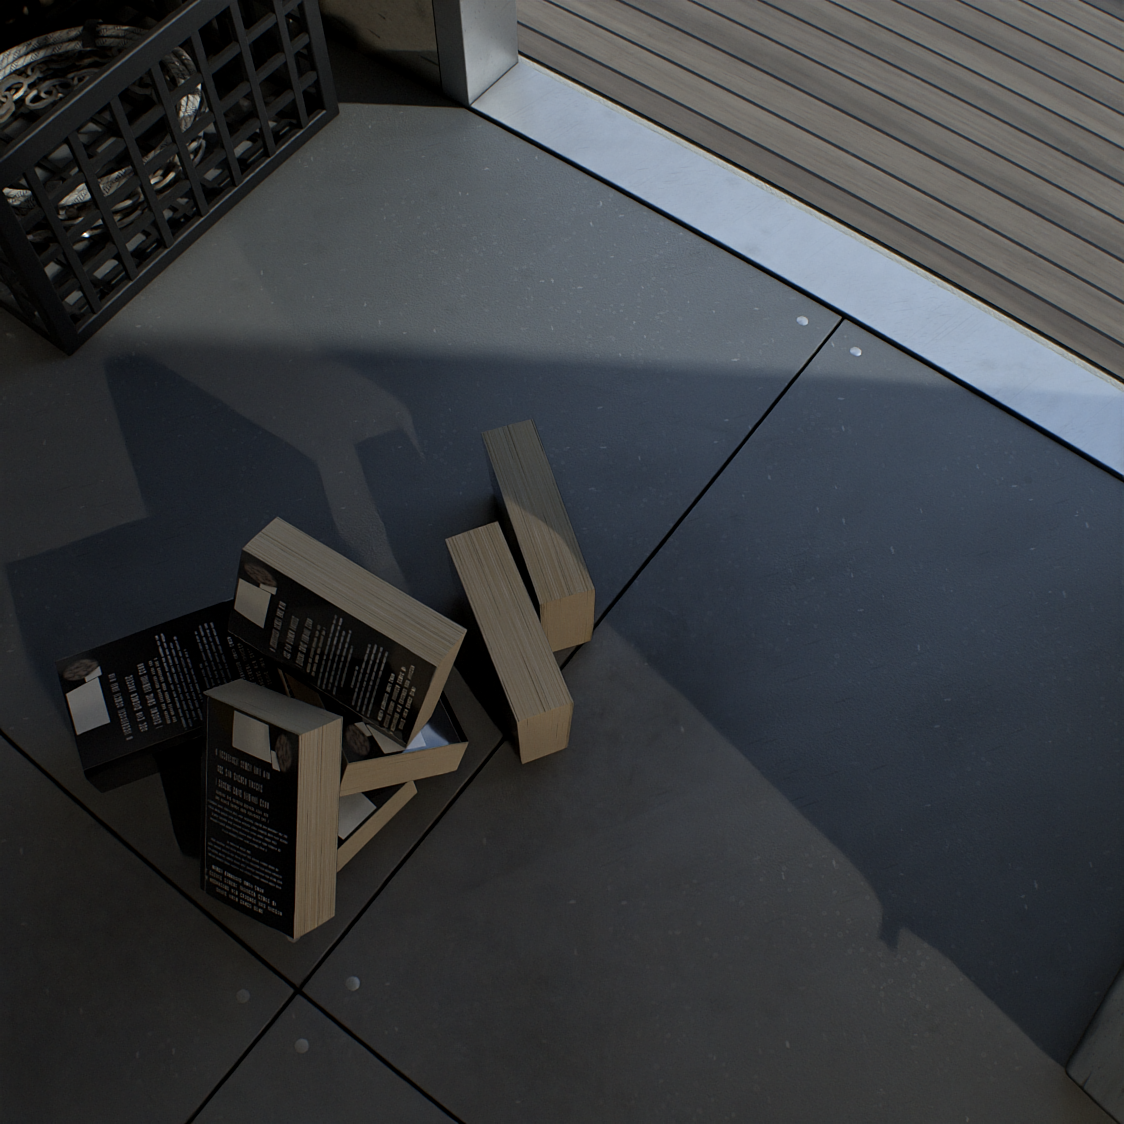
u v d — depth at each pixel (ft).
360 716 3.309
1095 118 4.655
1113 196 4.483
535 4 4.944
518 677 3.326
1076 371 4.127
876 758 3.581
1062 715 3.626
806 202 4.483
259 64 4.725
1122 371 4.146
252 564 3.147
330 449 4.050
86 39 4.588
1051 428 4.031
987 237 4.398
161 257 4.325
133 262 4.225
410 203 4.492
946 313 4.233
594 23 4.890
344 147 4.618
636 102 4.695
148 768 3.375
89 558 3.894
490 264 4.365
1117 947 3.333
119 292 4.255
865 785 3.548
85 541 3.920
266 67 4.217
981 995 3.289
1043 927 3.363
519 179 4.533
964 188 4.498
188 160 4.160
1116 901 3.388
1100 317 4.243
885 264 4.326
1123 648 3.713
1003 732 3.607
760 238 4.380
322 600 3.110
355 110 4.700
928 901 3.402
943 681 3.679
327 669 3.252
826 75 4.753
